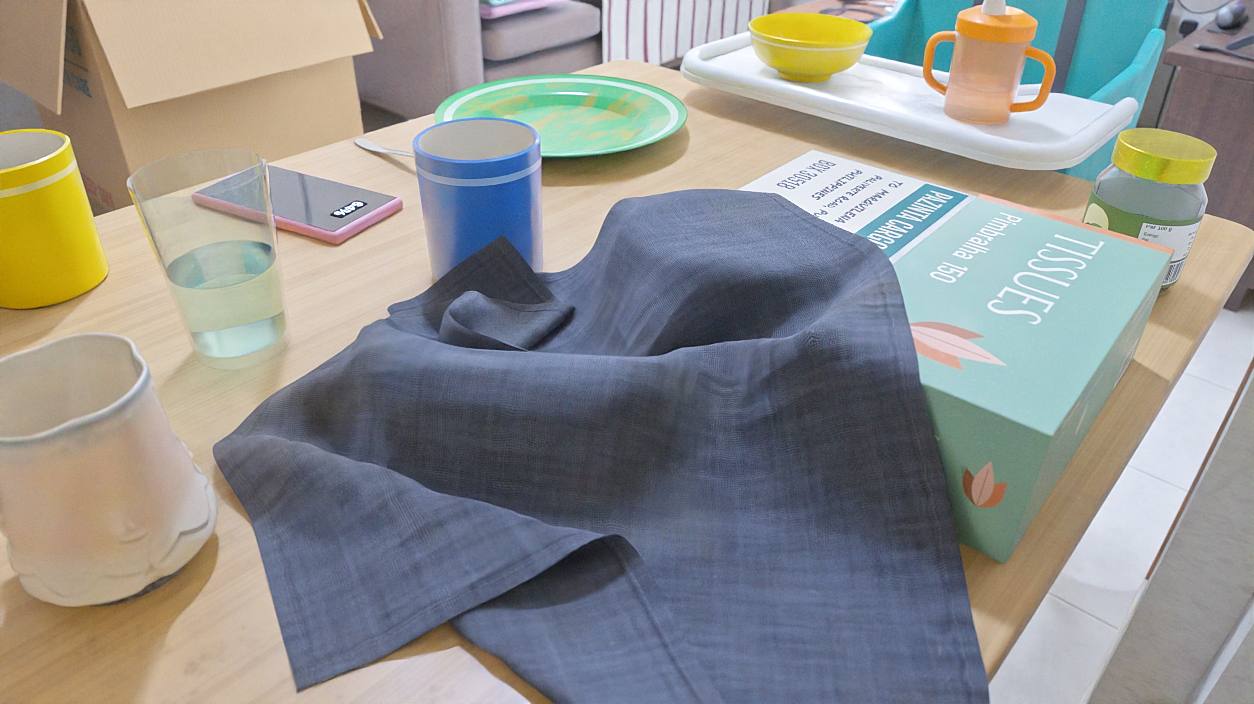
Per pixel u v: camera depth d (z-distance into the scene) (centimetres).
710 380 44.3
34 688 32.8
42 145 57.7
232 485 41.3
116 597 34.8
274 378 50.2
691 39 314.7
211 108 198.5
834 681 33.6
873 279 44.8
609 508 40.2
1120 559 137.6
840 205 70.5
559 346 52.9
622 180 74.8
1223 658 38.9
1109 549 139.4
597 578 37.7
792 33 93.6
